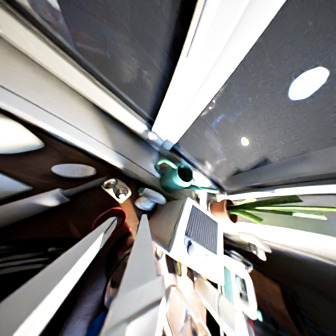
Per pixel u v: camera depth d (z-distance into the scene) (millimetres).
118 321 54
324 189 312
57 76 325
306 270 598
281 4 144
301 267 596
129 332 54
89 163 387
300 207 260
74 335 261
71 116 299
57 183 323
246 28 156
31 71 304
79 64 281
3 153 294
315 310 953
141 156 375
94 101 344
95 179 375
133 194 428
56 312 257
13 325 59
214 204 462
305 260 488
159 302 60
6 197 275
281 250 520
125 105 314
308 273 625
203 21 123
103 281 297
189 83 200
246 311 441
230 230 602
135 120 318
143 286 64
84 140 287
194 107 249
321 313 938
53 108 286
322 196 327
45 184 311
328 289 690
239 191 492
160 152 433
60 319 231
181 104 234
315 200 330
